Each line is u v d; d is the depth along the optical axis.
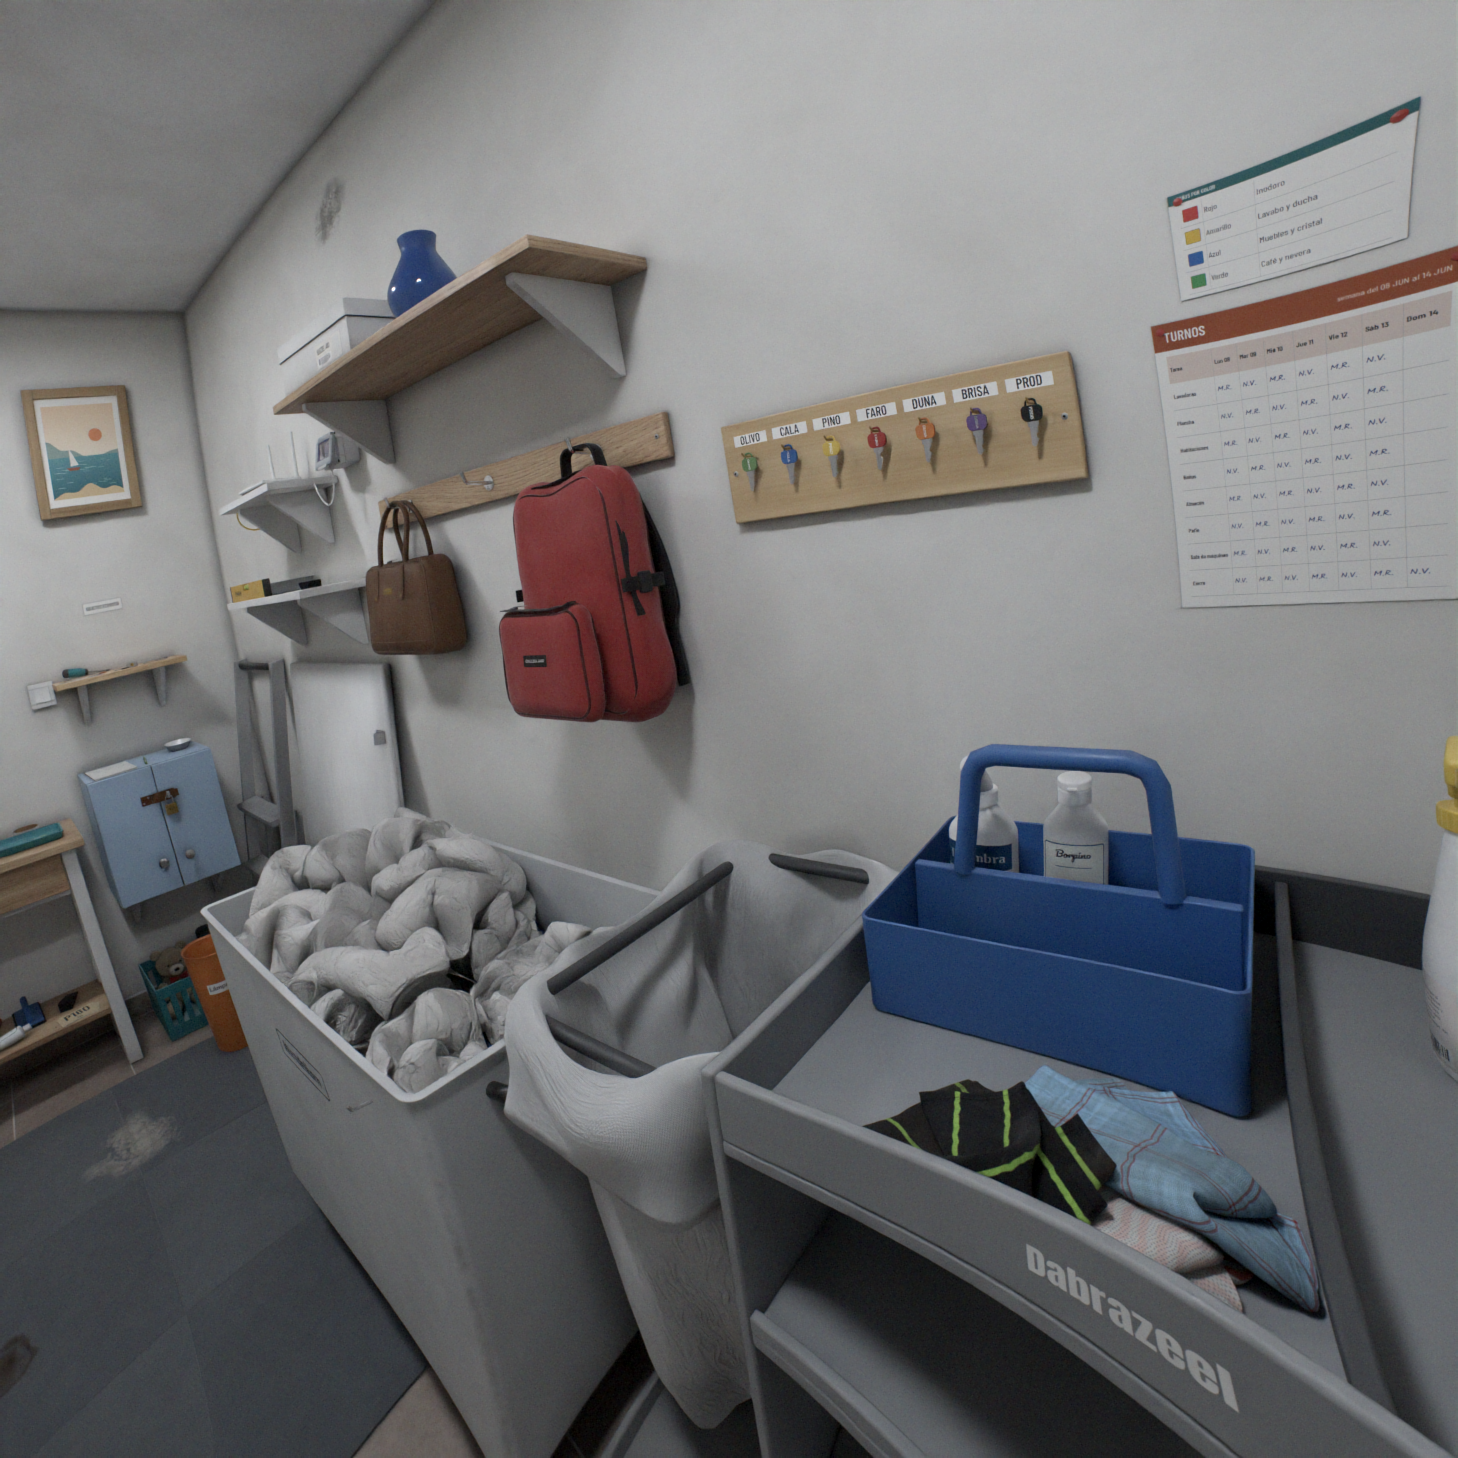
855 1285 0.608
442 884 1.294
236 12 1.246
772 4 0.870
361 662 2.031
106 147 1.546
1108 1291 0.356
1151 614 0.732
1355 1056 0.511
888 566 0.948
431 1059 0.995
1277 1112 0.477
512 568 1.485
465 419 1.501
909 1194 0.437
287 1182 1.616
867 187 0.851
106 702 2.453
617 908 1.334
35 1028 2.043
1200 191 0.620
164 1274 1.410
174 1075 2.072
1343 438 0.587
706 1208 0.638
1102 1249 0.355
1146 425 0.699
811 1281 0.619
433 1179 0.829
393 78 1.468
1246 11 0.581
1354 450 0.584
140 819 2.294
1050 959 0.550
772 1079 0.612
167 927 2.545
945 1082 0.570
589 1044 0.707
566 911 1.446
